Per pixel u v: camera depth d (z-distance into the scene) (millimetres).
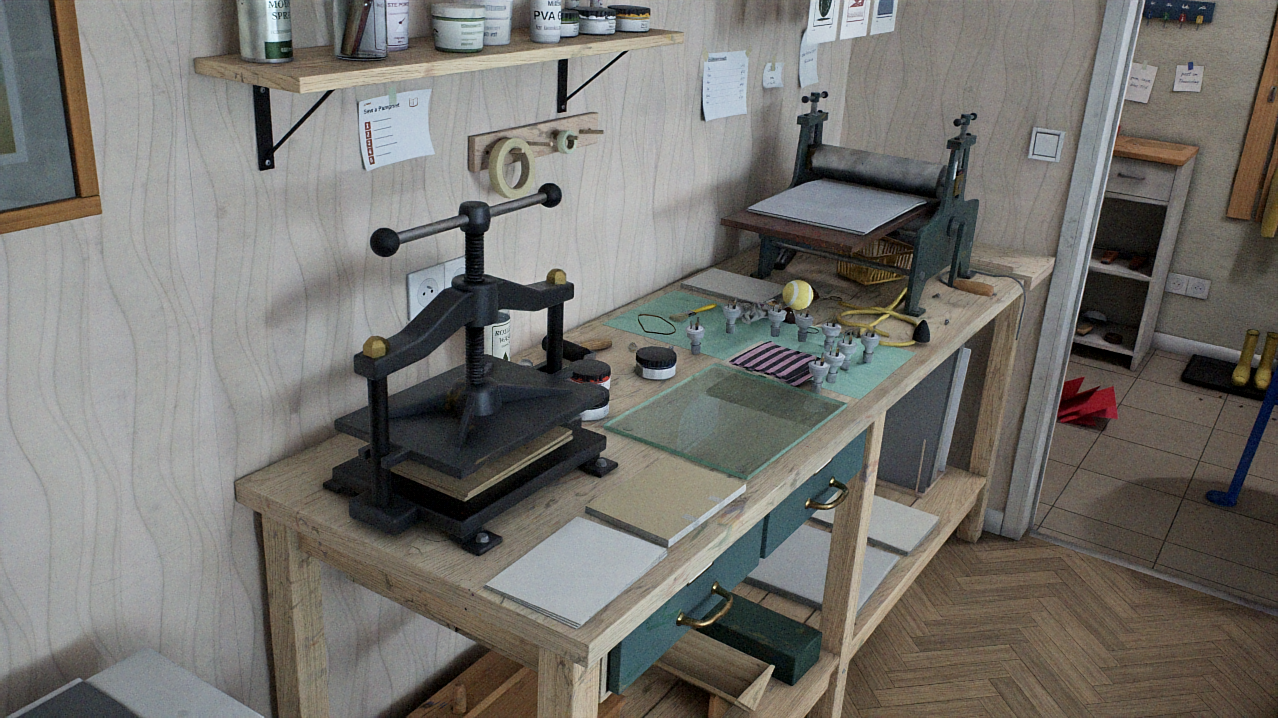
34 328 1338
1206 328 4746
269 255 1608
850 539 2282
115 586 1527
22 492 1378
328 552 1641
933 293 2654
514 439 1560
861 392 2080
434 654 2193
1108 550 3272
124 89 1359
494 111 1941
